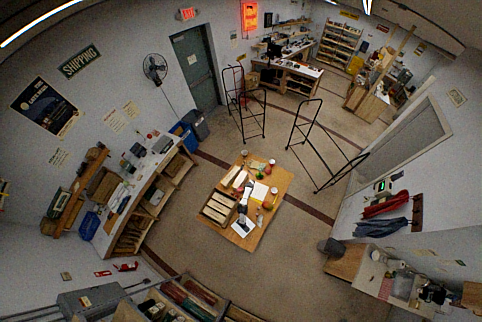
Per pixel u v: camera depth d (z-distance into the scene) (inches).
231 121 123.52
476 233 13.63
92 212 55.41
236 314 68.00
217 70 91.76
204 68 86.12
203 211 60.24
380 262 54.33
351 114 136.65
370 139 125.17
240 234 61.74
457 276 28.27
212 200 61.84
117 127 52.24
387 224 39.07
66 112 25.77
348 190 104.41
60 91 19.80
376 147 79.61
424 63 93.97
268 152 112.57
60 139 28.07
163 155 70.01
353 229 68.55
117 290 40.30
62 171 33.66
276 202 67.02
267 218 64.67
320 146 116.85
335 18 113.43
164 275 81.70
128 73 40.45
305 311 77.54
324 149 116.02
